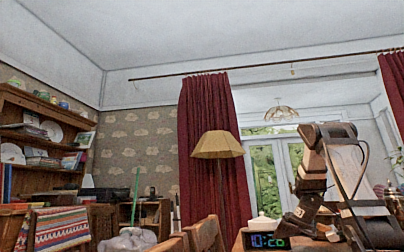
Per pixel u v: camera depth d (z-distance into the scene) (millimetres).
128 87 3071
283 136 3822
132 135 2795
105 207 1921
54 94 2323
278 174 3680
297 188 741
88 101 2787
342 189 463
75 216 1554
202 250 637
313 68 2698
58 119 2093
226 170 2389
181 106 2623
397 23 2462
